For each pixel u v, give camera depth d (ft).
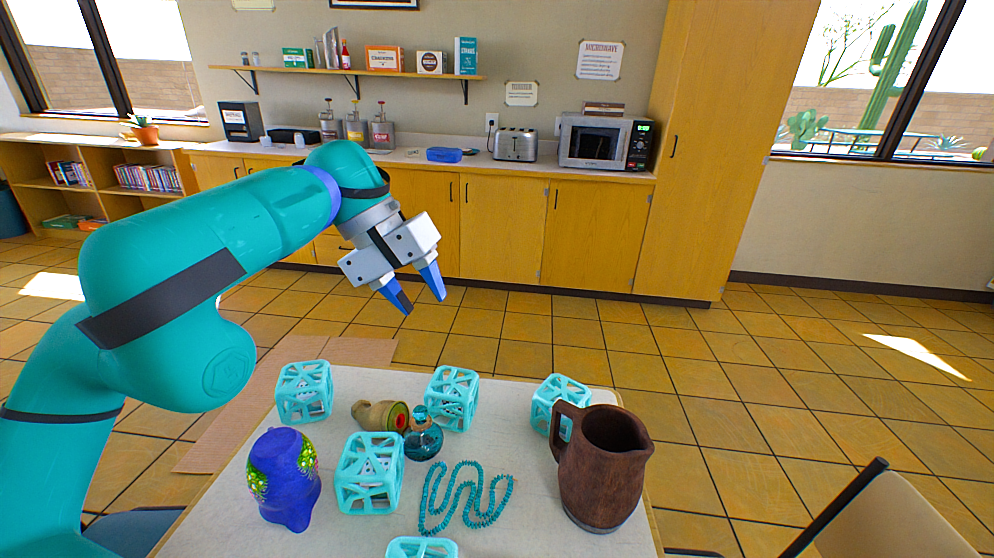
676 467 5.192
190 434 5.368
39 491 1.044
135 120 9.505
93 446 1.153
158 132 10.421
